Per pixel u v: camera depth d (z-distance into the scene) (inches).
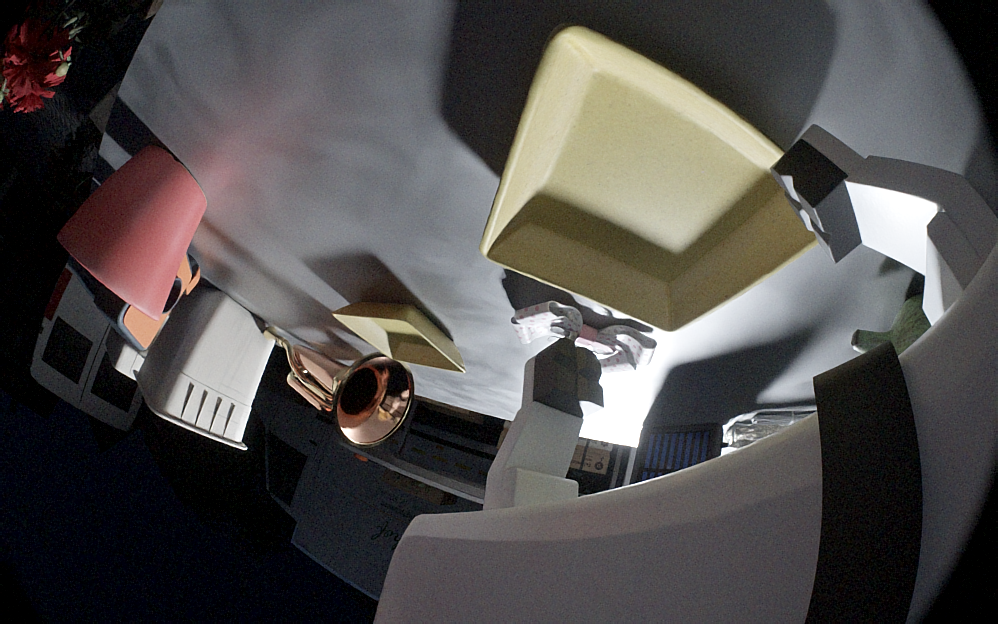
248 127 4.53
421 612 2.39
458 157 4.22
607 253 4.63
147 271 5.45
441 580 2.43
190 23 2.46
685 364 7.13
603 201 3.85
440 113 3.65
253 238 8.72
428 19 2.56
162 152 5.47
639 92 2.49
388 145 4.34
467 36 2.67
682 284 4.42
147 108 4.23
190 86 3.68
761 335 5.08
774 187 2.57
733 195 2.95
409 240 6.38
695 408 9.47
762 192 2.71
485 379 13.53
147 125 4.78
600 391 3.40
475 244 5.85
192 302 17.98
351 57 3.12
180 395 14.43
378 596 114.29
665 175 3.17
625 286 4.73
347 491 146.90
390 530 132.07
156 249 5.65
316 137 4.50
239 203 7.07
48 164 10.90
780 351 5.22
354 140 4.40
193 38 2.74
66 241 3.34
